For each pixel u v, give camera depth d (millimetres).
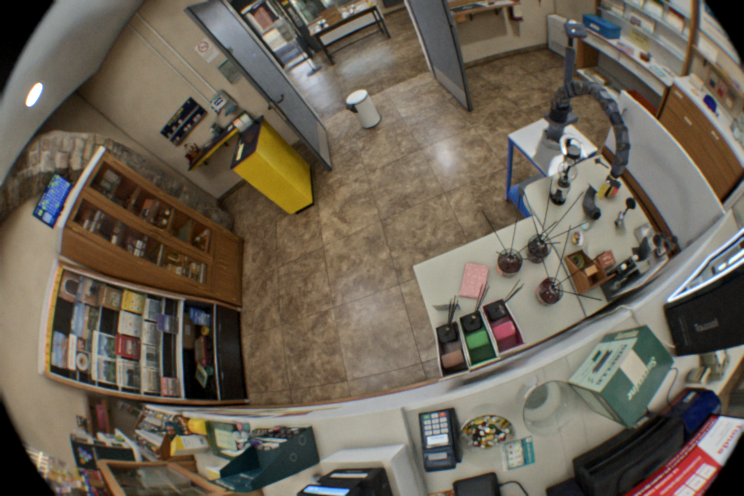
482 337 789
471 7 1776
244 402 1956
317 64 4806
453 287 1023
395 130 2671
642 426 280
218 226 2604
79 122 1144
